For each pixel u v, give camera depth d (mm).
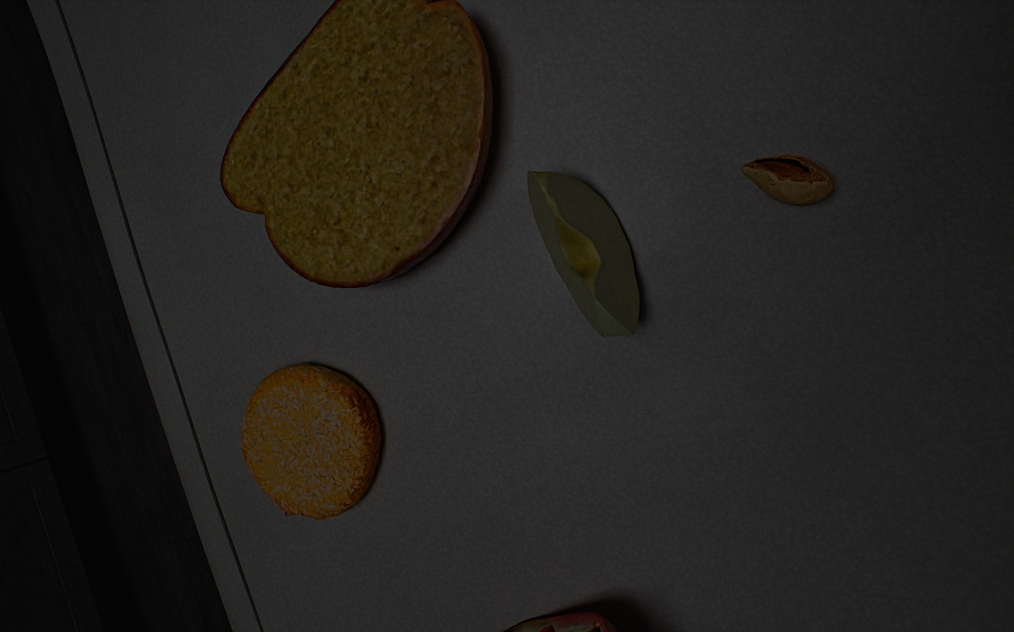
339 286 293
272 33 321
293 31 317
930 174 239
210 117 336
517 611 305
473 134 268
